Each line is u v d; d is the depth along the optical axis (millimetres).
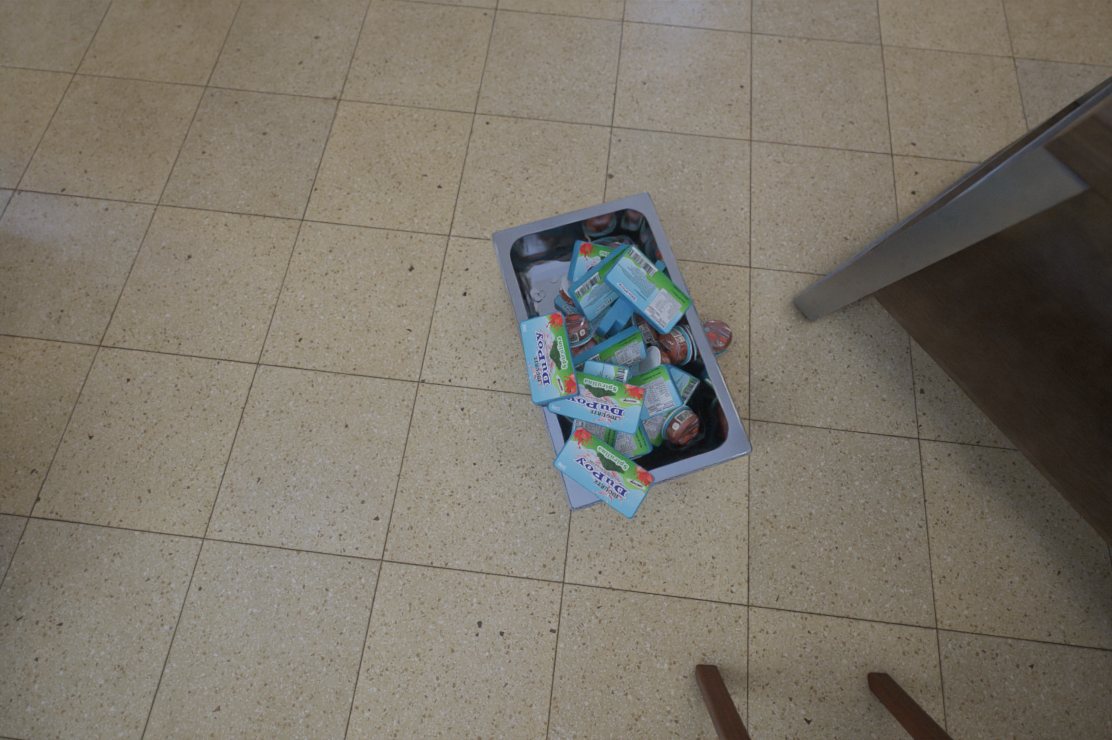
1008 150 638
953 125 845
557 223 671
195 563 635
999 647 613
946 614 623
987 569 639
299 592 625
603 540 646
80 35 889
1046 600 629
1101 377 550
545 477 669
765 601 626
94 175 803
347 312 737
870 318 740
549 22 906
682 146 829
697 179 810
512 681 598
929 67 882
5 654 603
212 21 901
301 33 894
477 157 819
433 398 700
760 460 678
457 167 813
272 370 710
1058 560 643
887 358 722
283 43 887
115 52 878
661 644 611
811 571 637
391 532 647
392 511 656
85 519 649
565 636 613
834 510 659
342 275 754
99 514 651
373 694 593
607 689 597
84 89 854
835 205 797
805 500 663
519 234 665
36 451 674
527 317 631
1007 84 872
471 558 639
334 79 864
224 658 603
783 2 925
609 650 609
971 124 846
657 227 670
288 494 660
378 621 616
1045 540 650
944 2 928
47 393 698
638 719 588
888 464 678
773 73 875
